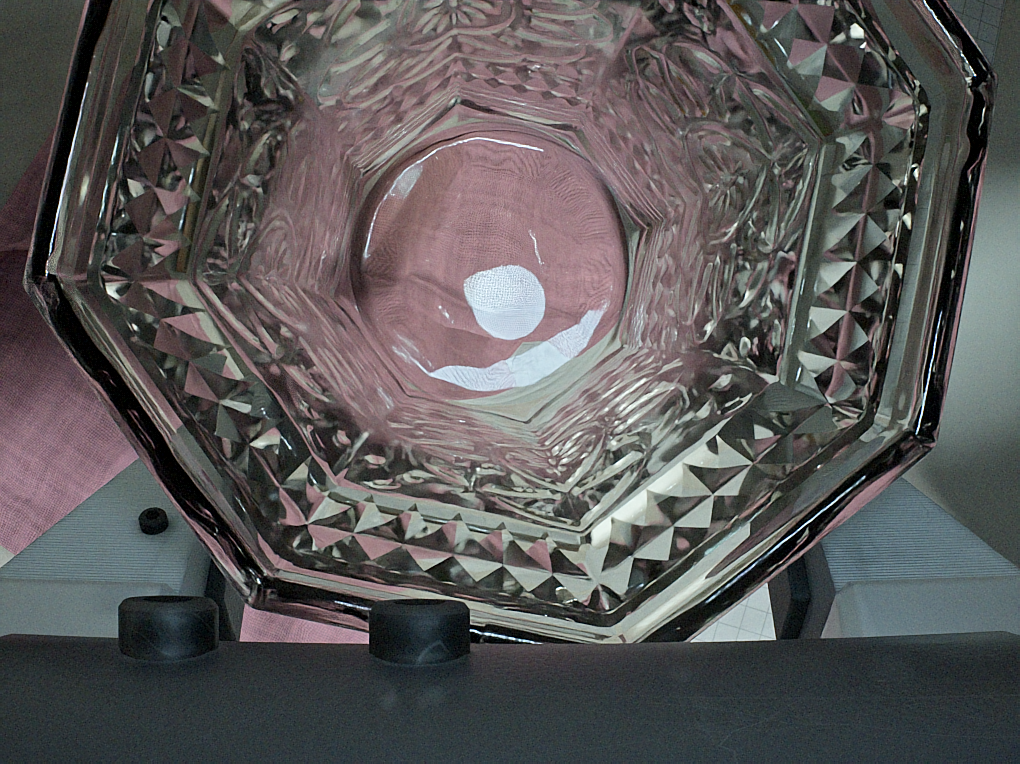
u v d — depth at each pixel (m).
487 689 0.066
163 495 0.124
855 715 0.063
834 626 0.109
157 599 0.071
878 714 0.063
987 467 0.278
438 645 0.070
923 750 0.060
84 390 0.266
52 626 0.104
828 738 0.061
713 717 0.063
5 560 0.263
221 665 0.069
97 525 0.120
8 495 0.263
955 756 0.060
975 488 0.277
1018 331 0.283
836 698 0.064
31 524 0.262
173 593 0.108
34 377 0.266
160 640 0.069
